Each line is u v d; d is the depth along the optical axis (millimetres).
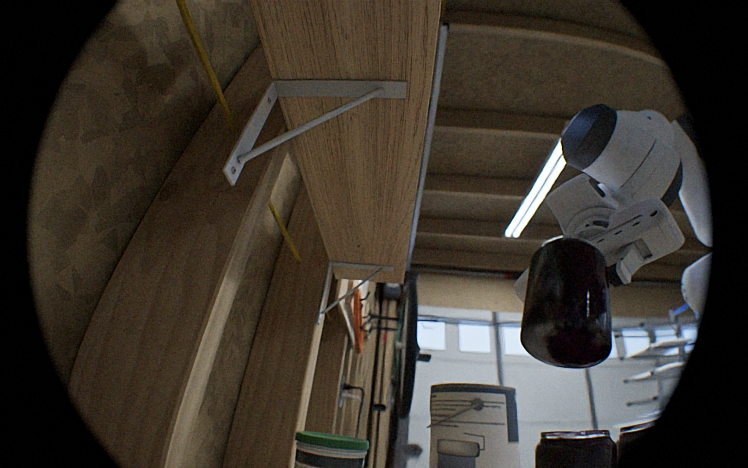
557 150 1815
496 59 1616
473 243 3262
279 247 797
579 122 394
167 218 337
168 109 366
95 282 279
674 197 346
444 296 3262
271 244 744
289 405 593
